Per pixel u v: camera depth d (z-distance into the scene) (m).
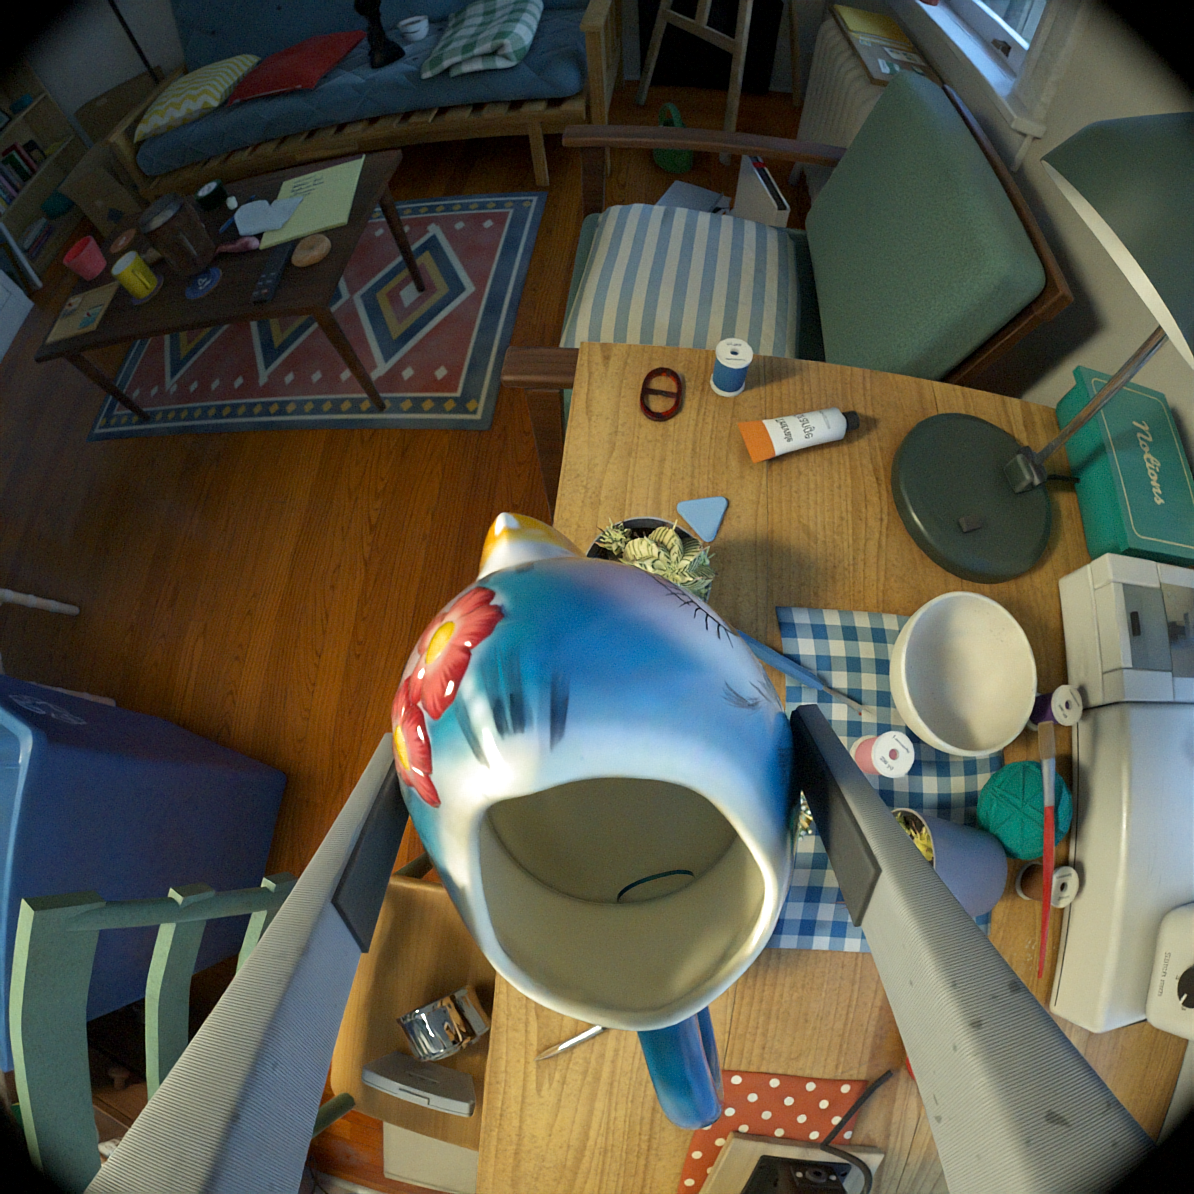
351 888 0.064
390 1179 0.856
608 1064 0.342
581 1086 0.338
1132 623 0.330
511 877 0.099
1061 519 0.438
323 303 0.962
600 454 0.482
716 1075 0.077
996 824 0.331
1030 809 0.311
